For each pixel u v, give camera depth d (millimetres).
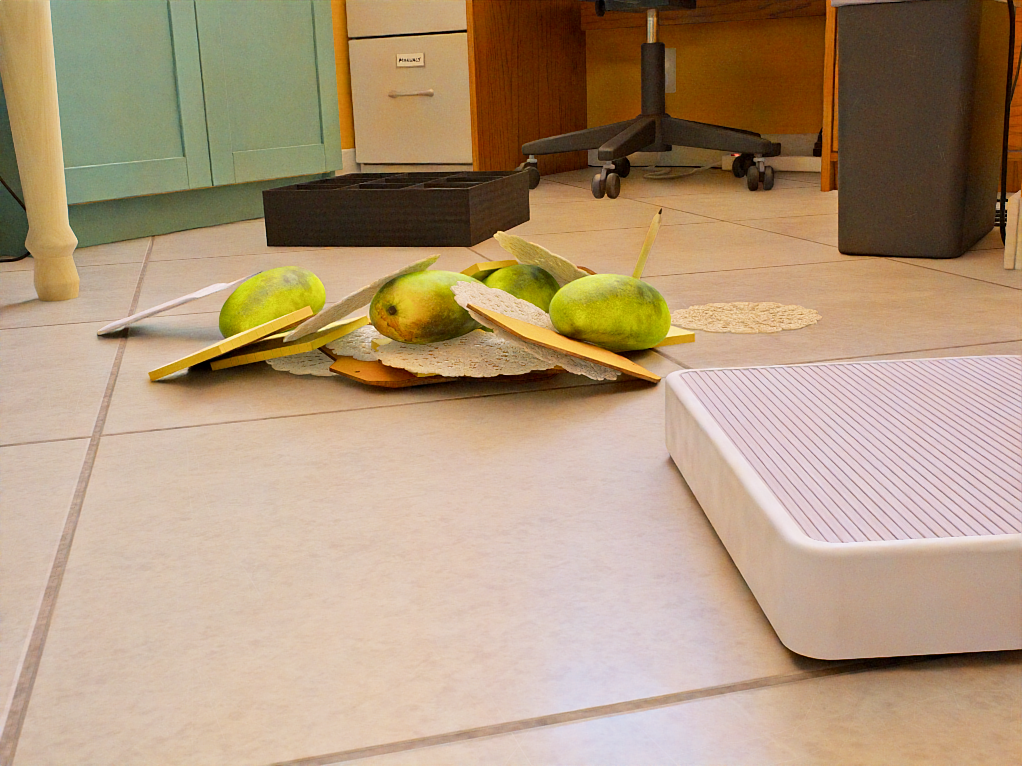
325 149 2264
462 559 567
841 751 394
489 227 1753
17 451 770
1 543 609
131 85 1845
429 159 2857
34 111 1293
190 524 626
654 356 969
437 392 880
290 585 544
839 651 441
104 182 1808
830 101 2228
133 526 627
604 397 848
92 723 430
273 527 618
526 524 609
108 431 809
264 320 1070
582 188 2541
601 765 391
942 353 942
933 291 1208
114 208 1880
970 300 1153
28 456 758
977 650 444
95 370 993
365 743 410
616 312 915
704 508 597
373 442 760
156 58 1884
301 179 2271
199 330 1147
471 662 465
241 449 756
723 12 2830
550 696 437
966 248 1440
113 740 418
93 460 744
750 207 2048
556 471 690
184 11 1917
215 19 1979
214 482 693
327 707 435
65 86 1737
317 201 1721
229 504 655
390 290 888
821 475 514
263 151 2113
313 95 2228
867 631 439
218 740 415
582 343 903
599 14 2496
